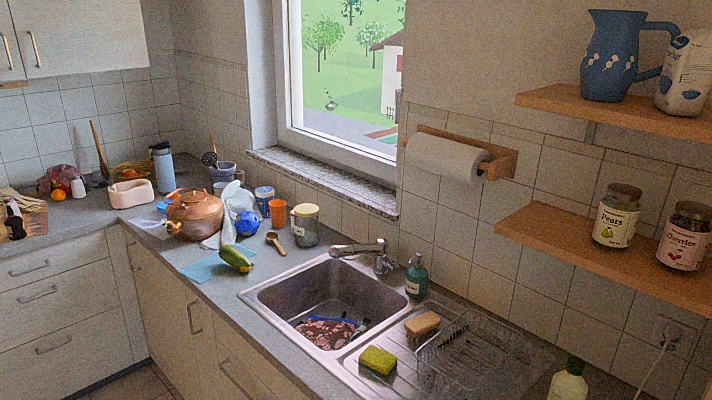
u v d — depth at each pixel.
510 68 1.225
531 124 1.226
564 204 1.211
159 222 1.978
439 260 1.579
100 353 2.188
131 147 2.579
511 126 1.263
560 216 1.174
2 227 1.902
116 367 2.270
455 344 1.347
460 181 1.289
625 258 0.995
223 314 1.461
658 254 0.966
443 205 1.501
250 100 2.159
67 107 2.299
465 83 1.333
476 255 1.461
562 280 1.274
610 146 1.101
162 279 1.879
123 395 2.280
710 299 0.866
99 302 2.108
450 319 1.442
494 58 1.249
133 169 2.391
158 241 1.834
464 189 1.425
